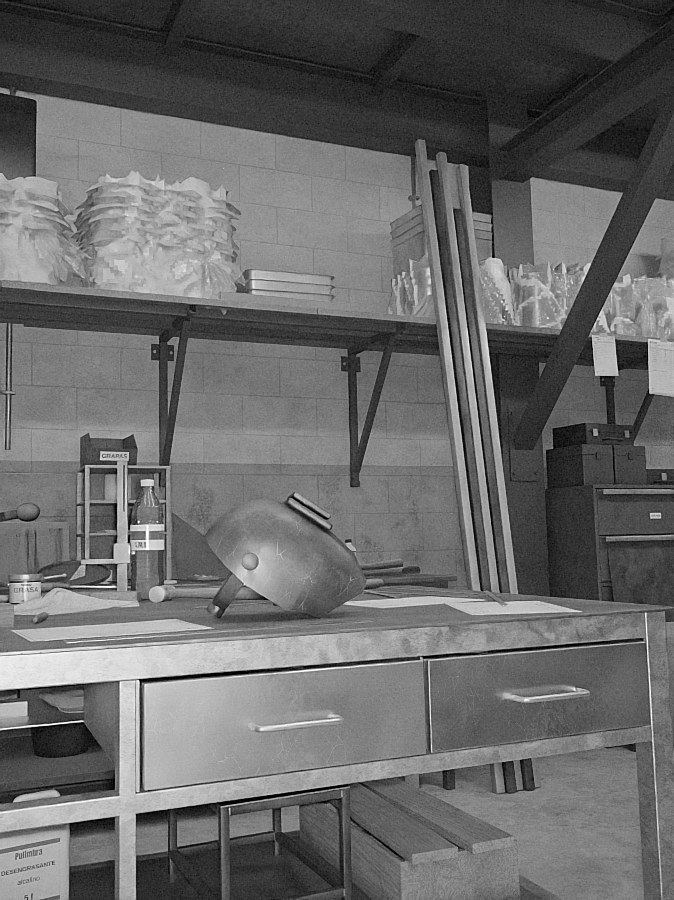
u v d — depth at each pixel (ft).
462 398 13.302
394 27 12.217
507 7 12.815
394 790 7.685
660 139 12.340
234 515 5.381
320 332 13.998
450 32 12.369
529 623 5.225
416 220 14.666
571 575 15.293
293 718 4.555
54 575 11.561
